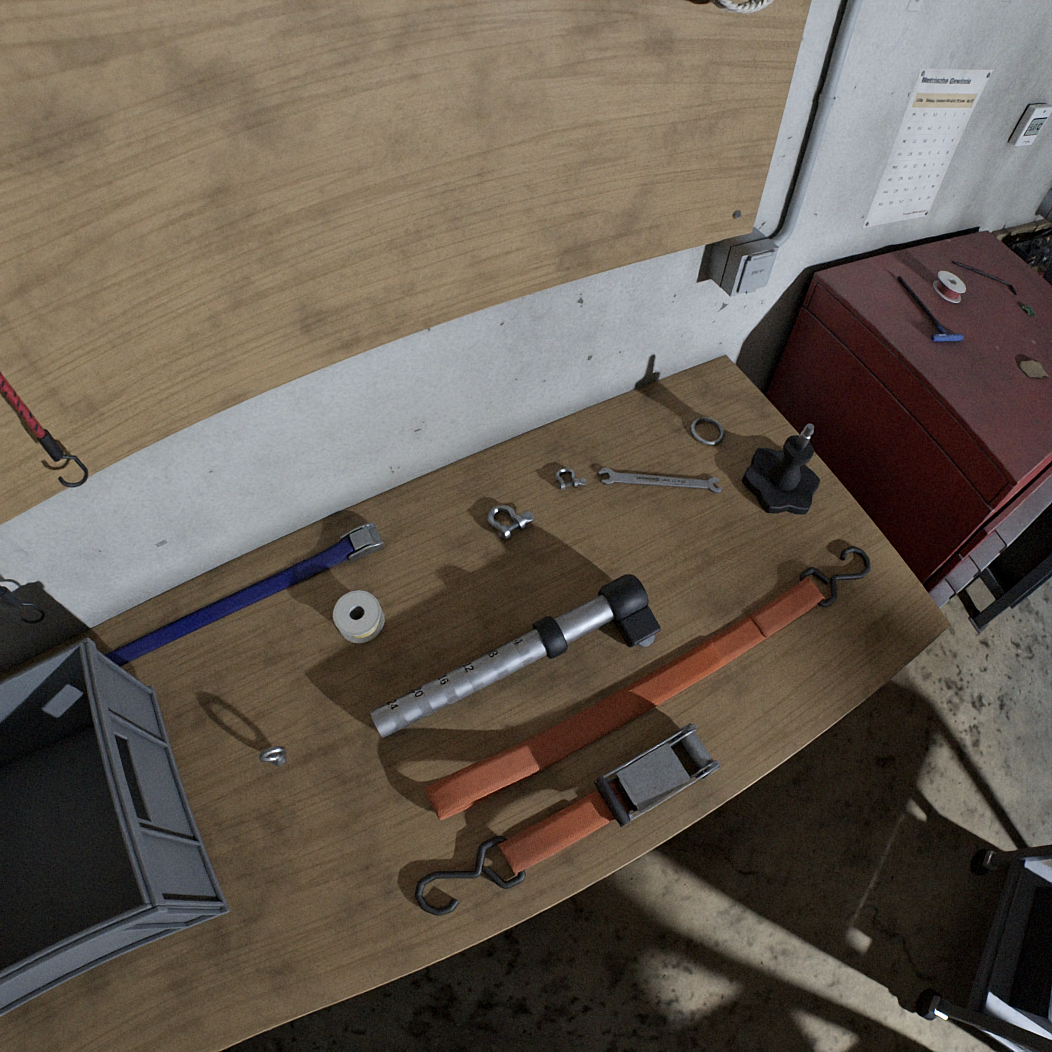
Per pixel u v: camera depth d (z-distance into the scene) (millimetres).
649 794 624
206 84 335
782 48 532
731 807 1426
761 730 690
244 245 458
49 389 438
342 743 663
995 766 1459
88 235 367
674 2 445
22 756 597
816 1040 1110
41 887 528
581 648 735
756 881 1329
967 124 789
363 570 774
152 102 324
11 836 551
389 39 377
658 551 806
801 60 570
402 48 389
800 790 1447
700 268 799
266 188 429
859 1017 1132
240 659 704
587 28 440
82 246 370
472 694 701
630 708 697
